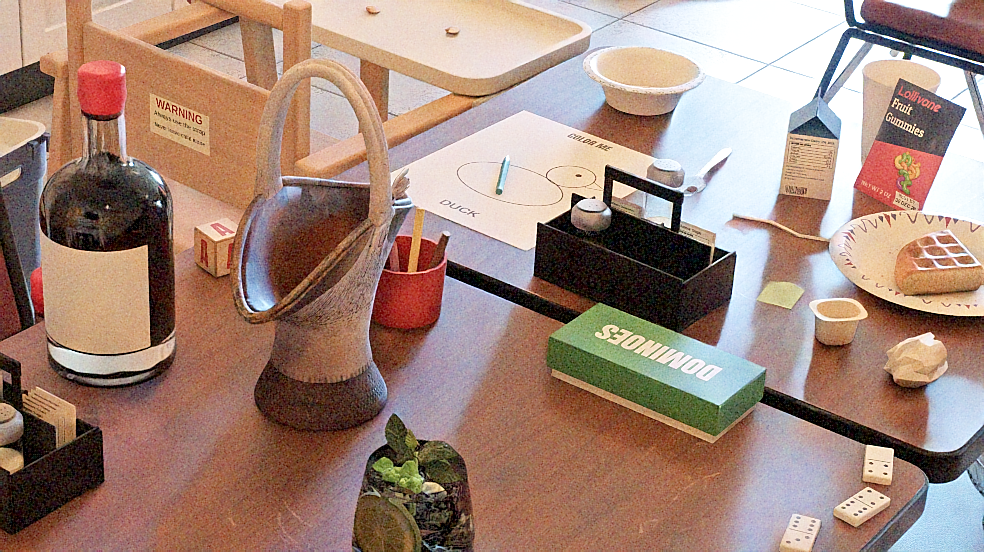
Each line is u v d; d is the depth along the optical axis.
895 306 1.960
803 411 1.792
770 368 1.841
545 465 1.679
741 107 2.374
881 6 3.561
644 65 2.402
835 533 1.615
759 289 1.975
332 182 1.762
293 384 1.704
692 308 1.892
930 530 2.121
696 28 4.661
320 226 1.747
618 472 1.675
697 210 2.123
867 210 2.147
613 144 2.258
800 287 1.983
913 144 2.132
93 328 1.709
